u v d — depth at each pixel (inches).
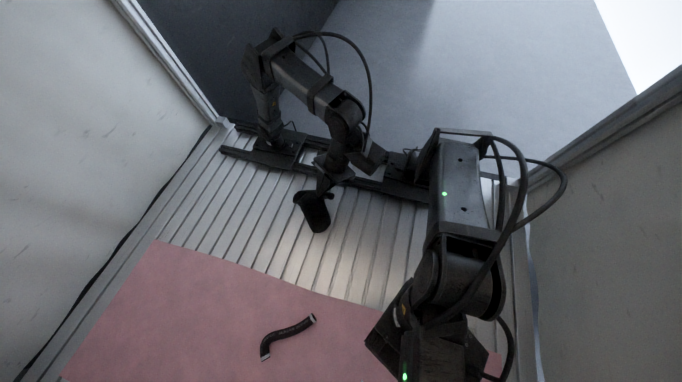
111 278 26.62
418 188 29.34
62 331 24.12
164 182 32.42
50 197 21.35
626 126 18.45
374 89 84.59
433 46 96.40
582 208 21.56
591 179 21.19
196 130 35.86
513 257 26.25
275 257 27.12
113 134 24.91
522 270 25.54
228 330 23.64
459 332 8.53
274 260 26.96
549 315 22.13
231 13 53.81
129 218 28.69
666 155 16.07
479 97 80.76
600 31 97.70
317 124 77.05
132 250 28.23
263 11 64.45
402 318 11.46
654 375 13.84
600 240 18.95
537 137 71.36
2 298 20.09
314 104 16.21
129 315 24.61
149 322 24.23
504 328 9.20
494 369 21.43
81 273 25.46
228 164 33.92
